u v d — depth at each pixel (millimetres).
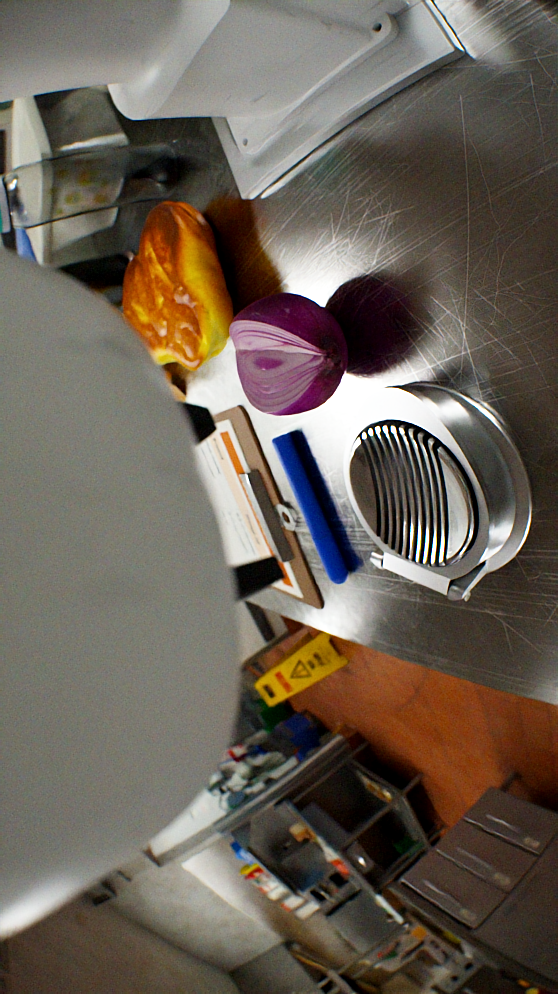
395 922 2635
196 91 120
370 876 2566
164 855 2471
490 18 70
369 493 240
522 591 208
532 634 212
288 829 2896
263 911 2688
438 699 2013
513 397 167
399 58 103
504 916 913
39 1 51
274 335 205
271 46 98
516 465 177
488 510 175
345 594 378
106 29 77
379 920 2727
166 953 2000
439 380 196
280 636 2995
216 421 428
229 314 281
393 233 172
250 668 5585
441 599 270
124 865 2218
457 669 287
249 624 2888
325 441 299
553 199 107
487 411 180
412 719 2360
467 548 194
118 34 82
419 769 2635
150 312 315
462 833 1443
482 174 123
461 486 178
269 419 347
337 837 2362
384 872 2556
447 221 148
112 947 1553
